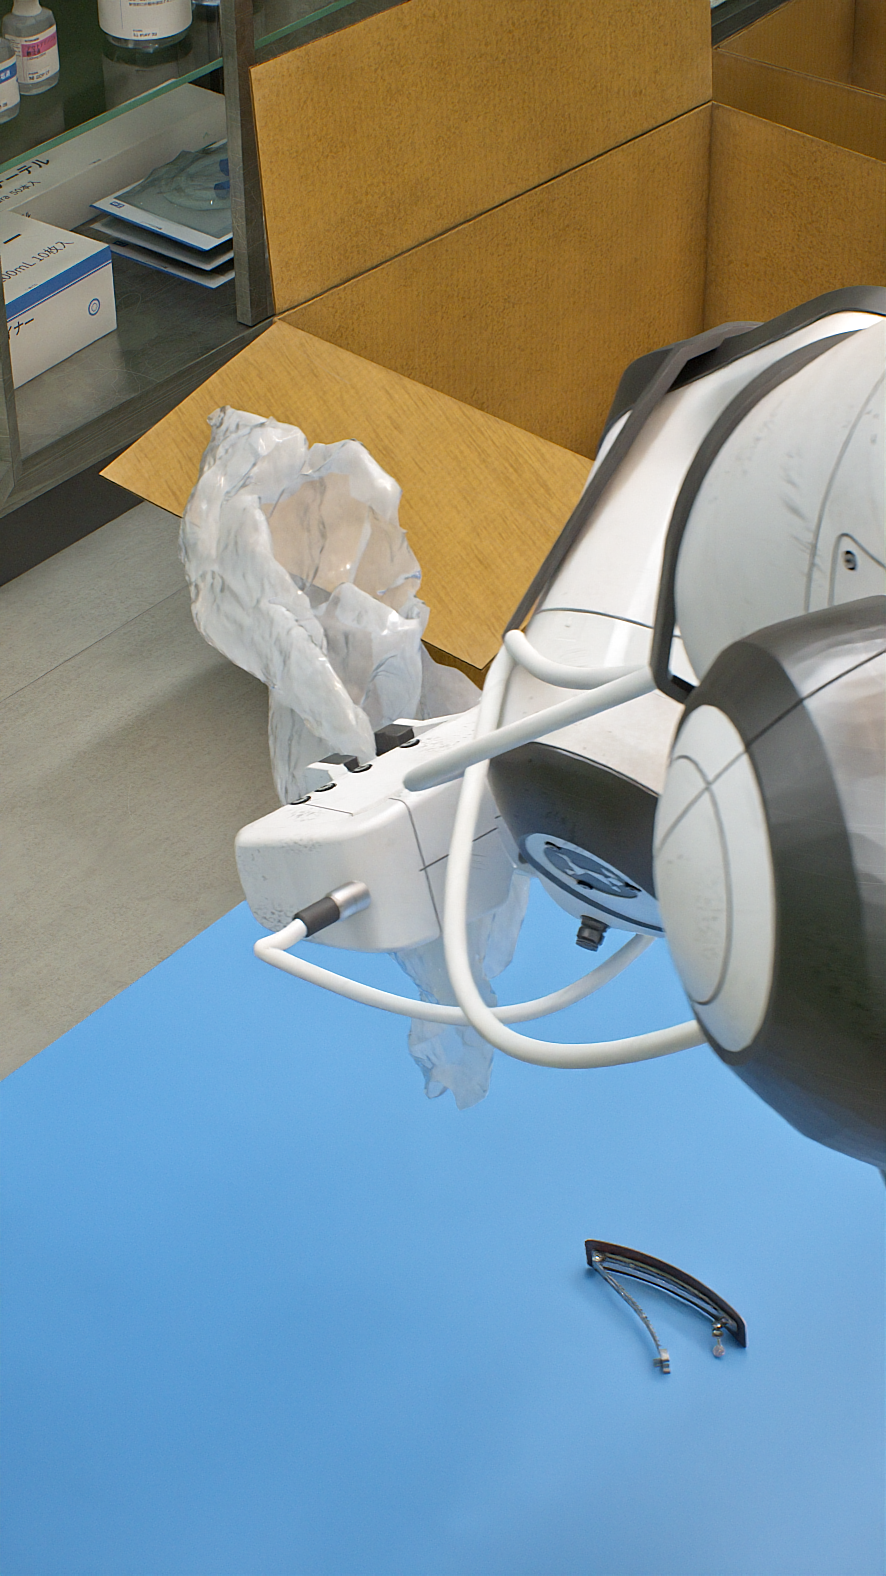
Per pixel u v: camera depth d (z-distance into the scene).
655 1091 1.579
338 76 2.798
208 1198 1.523
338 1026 1.621
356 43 2.800
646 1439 1.399
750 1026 0.620
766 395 0.814
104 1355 1.443
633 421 1.015
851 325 0.852
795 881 0.598
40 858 2.911
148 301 3.438
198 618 3.221
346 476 2.686
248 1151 1.549
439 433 2.700
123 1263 1.490
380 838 1.137
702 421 1.005
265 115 2.753
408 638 2.911
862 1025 0.597
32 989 2.764
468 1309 1.463
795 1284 1.472
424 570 2.594
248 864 1.173
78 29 3.669
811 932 0.597
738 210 3.231
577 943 1.148
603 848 1.002
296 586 2.995
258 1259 1.490
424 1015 1.134
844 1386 1.422
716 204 3.247
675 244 3.241
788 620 0.636
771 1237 1.497
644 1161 1.539
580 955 1.663
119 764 3.025
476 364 3.080
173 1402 1.420
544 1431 1.404
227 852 2.914
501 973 1.653
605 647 1.000
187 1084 1.588
